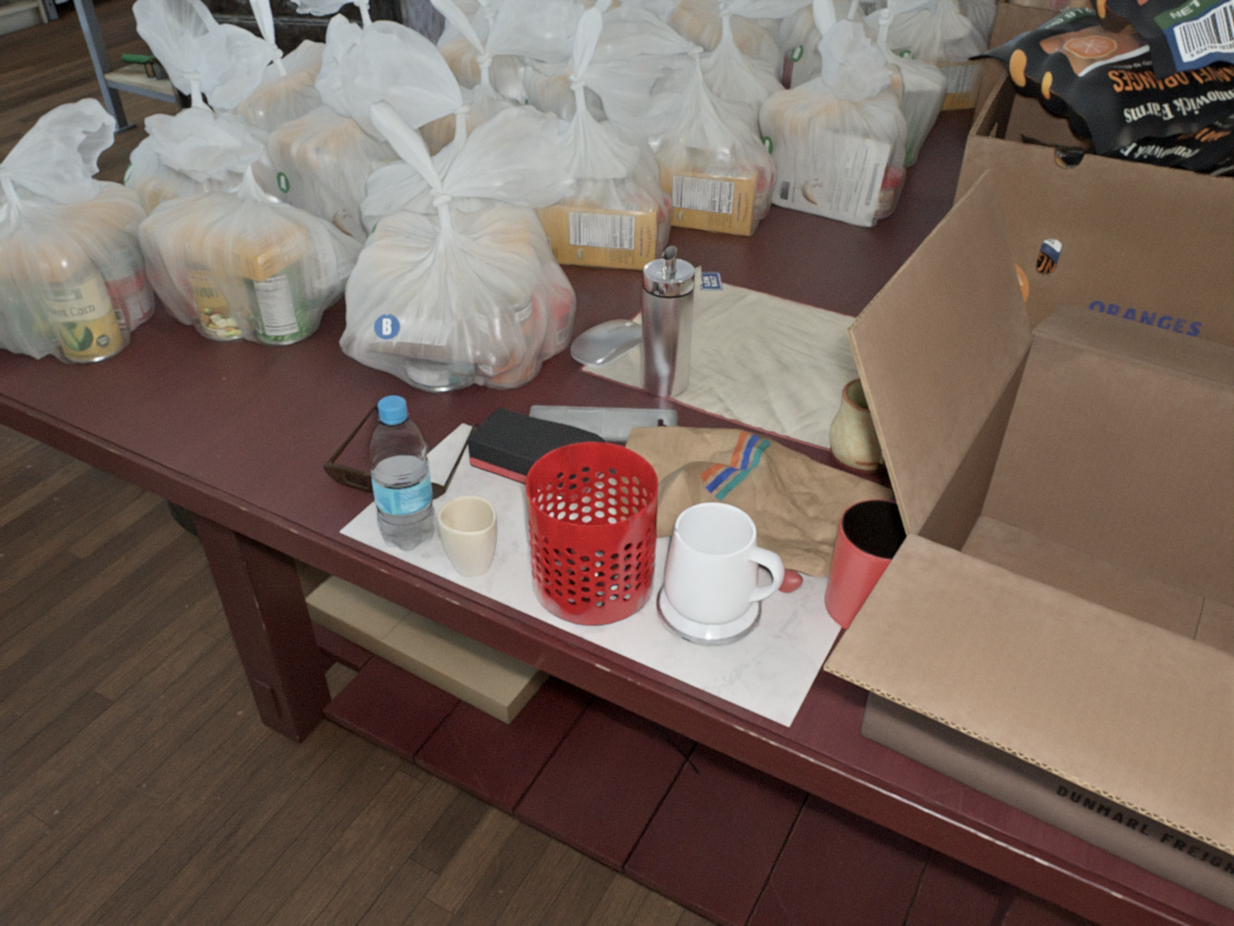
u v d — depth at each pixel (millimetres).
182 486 1140
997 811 817
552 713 1640
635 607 972
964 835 811
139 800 1700
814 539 1060
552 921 1541
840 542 928
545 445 1117
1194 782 553
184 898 1568
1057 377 954
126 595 2061
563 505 1102
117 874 1598
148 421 1220
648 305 1192
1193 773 559
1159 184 1162
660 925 1536
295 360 1322
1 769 1746
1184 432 918
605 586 934
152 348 1344
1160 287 1226
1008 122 1569
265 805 1693
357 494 1117
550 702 1657
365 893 1575
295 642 1679
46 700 1859
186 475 1145
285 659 1670
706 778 1548
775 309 1421
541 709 1647
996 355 872
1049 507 1032
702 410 1237
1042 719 585
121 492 2308
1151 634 655
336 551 1052
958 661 621
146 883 1587
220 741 1790
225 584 1580
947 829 817
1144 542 996
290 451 1176
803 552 1023
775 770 887
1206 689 616
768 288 1468
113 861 1615
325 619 1764
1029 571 1014
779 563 907
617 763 1568
